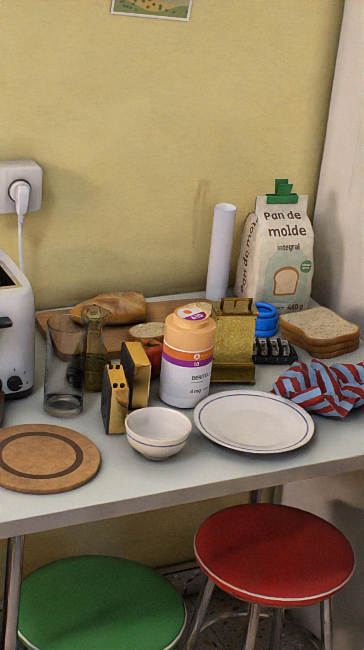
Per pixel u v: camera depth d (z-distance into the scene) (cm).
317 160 254.9
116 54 227.0
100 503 187.1
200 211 248.4
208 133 241.8
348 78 242.0
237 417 210.6
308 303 253.3
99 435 203.4
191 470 196.9
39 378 217.6
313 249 260.0
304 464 201.3
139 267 248.0
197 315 209.6
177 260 251.0
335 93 246.4
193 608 286.0
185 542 283.8
